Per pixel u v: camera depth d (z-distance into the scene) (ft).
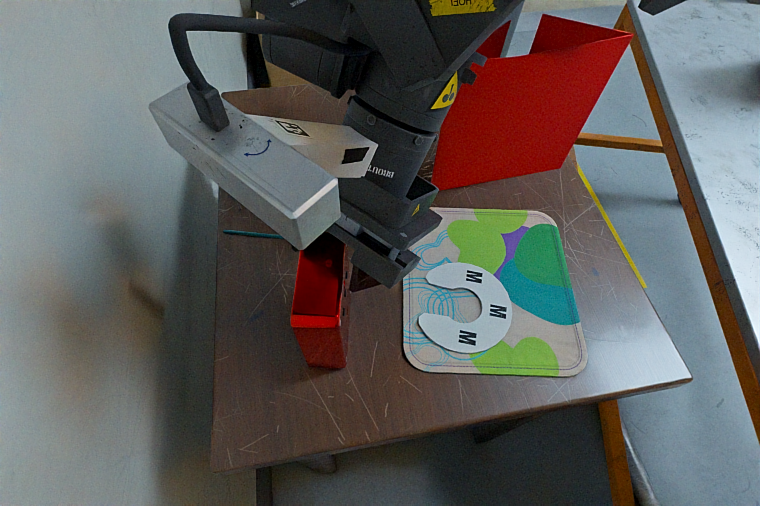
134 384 1.180
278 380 1.136
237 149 0.548
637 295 1.295
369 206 0.828
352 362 1.166
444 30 0.583
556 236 1.392
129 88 1.420
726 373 3.041
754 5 2.456
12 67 0.871
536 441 2.774
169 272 1.539
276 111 1.697
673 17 2.369
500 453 2.731
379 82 0.759
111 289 1.130
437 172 1.405
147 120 1.535
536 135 1.366
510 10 0.554
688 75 2.093
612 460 2.128
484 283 1.284
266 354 1.173
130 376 1.164
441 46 0.603
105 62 1.277
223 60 3.096
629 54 5.065
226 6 3.551
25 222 0.846
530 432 2.802
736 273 1.497
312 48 0.740
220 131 0.563
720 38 2.270
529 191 1.505
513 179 1.533
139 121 1.463
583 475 2.675
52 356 0.869
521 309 1.251
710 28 2.319
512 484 2.639
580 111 1.326
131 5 1.537
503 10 0.537
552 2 5.650
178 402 1.457
